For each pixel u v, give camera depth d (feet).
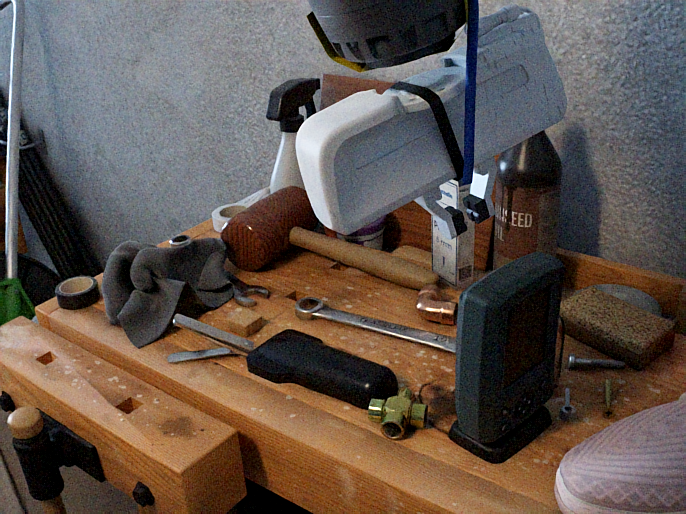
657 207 2.972
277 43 3.853
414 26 1.502
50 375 2.527
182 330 2.754
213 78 4.240
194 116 4.442
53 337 2.746
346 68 3.645
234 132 4.294
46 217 5.683
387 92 1.761
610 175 3.044
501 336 1.881
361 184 1.664
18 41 4.578
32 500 3.149
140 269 2.809
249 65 4.029
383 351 2.572
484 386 1.936
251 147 4.252
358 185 1.662
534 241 2.887
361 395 2.283
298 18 3.708
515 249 2.920
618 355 2.419
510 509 1.892
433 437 2.165
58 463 2.410
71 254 5.602
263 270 3.141
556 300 2.018
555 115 1.807
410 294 2.904
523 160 2.781
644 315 2.494
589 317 2.507
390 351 2.570
